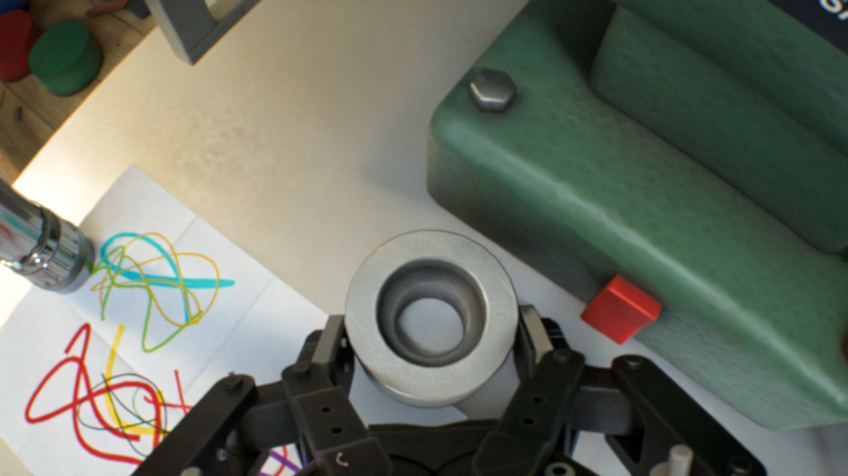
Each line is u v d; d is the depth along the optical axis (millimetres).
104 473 194
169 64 250
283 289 216
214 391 147
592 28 182
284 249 222
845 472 193
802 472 193
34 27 998
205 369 206
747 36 97
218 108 242
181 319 212
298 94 244
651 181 165
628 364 145
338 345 172
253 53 251
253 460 149
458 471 114
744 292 154
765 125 135
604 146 168
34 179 233
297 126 239
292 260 220
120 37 1058
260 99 243
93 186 231
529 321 180
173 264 219
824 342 149
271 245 222
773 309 152
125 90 246
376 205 227
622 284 170
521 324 178
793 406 161
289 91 244
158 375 205
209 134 238
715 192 164
